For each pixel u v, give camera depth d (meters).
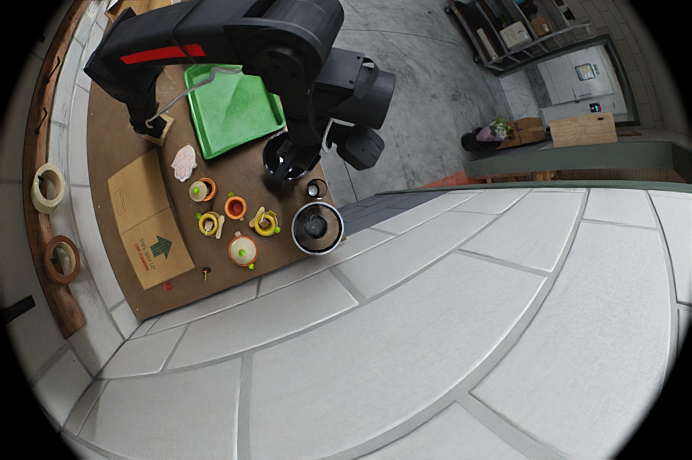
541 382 0.077
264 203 0.526
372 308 0.283
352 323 0.264
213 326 0.343
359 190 1.575
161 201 0.410
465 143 1.862
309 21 0.088
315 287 0.409
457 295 0.238
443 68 1.810
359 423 0.117
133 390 0.135
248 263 0.459
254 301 0.421
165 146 0.413
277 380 0.187
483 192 0.647
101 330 0.222
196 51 0.099
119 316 0.320
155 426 0.086
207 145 0.446
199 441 0.089
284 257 0.553
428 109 1.752
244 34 0.090
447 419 0.095
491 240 0.329
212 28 0.079
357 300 0.320
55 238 0.123
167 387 0.164
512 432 0.056
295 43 0.094
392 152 1.647
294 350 0.237
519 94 2.493
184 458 0.060
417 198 0.940
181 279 0.455
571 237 0.206
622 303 0.061
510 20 1.370
